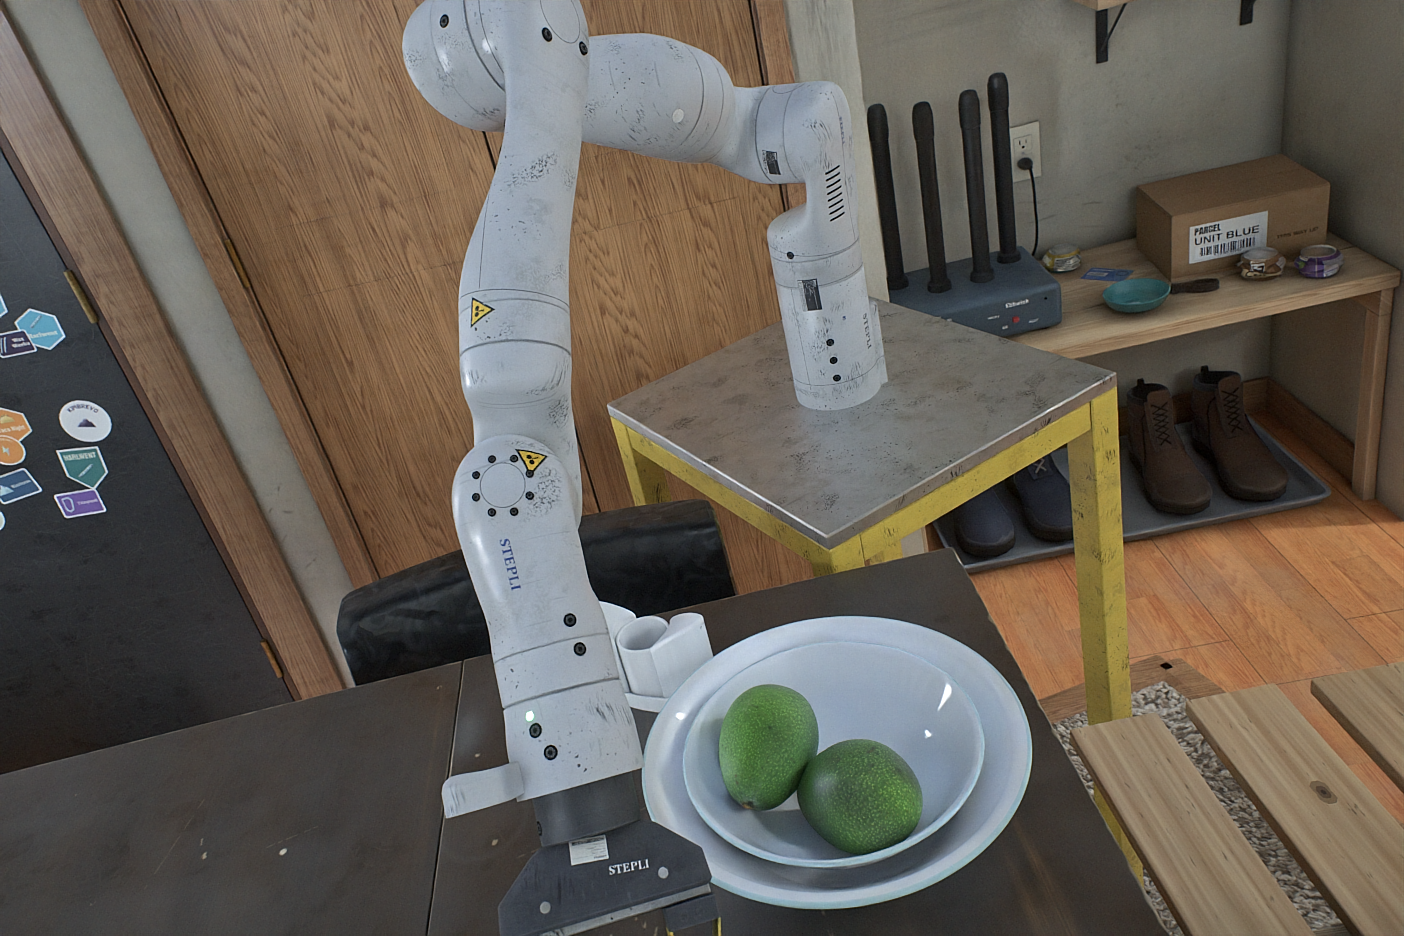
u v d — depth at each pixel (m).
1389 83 2.070
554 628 0.653
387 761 0.961
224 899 0.874
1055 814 0.772
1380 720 1.150
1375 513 2.354
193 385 2.009
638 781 0.877
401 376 2.038
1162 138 2.425
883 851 0.698
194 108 1.806
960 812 0.762
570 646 0.652
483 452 0.665
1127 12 2.301
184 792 0.988
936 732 0.810
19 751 2.391
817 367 1.207
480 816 0.883
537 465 0.661
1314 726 1.939
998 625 2.295
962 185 2.445
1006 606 2.338
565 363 0.713
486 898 0.816
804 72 1.826
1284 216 2.234
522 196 0.714
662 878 0.640
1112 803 1.129
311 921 0.836
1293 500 2.391
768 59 1.800
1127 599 2.283
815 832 0.788
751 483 1.138
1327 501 2.414
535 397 0.703
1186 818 1.097
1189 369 2.690
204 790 0.984
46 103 1.778
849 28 1.799
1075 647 2.199
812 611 1.004
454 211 1.902
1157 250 2.345
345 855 0.882
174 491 2.126
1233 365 2.692
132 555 2.186
